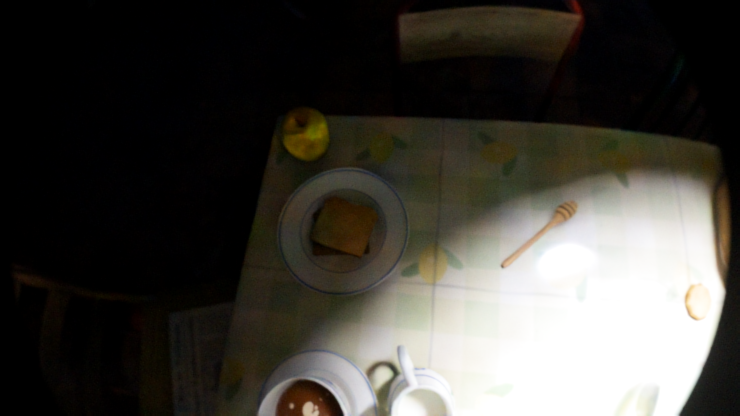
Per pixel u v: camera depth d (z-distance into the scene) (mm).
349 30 1626
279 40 1672
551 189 440
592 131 459
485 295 408
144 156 1547
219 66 1673
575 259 406
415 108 1418
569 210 404
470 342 393
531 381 369
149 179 1495
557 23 539
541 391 364
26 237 1520
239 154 1464
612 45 1408
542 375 369
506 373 376
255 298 446
